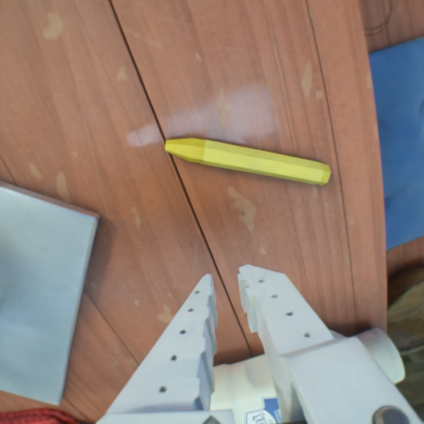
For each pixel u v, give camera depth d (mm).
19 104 122
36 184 139
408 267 562
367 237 170
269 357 85
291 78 128
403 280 524
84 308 176
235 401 171
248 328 195
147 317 183
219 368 194
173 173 143
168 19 114
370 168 151
